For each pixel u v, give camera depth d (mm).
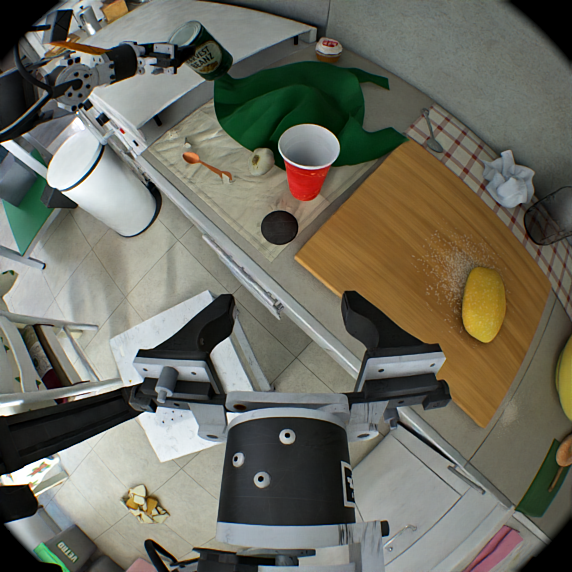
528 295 360
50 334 811
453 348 346
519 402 341
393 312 357
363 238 377
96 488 1040
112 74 211
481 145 437
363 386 126
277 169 418
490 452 327
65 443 223
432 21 287
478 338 331
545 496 286
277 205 400
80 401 292
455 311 356
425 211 386
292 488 71
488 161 429
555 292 377
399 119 445
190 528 1017
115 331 1219
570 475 289
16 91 129
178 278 1268
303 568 61
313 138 329
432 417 345
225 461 91
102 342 1208
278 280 384
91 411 304
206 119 443
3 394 406
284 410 95
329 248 374
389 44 409
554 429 323
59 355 783
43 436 194
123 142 709
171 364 120
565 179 318
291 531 59
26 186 1113
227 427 109
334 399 105
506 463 319
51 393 602
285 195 408
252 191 410
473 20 224
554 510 270
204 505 1052
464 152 431
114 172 903
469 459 327
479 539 290
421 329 352
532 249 393
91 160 750
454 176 400
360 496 805
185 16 490
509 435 330
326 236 377
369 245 375
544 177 366
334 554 591
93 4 511
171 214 1333
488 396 330
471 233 380
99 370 1180
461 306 358
